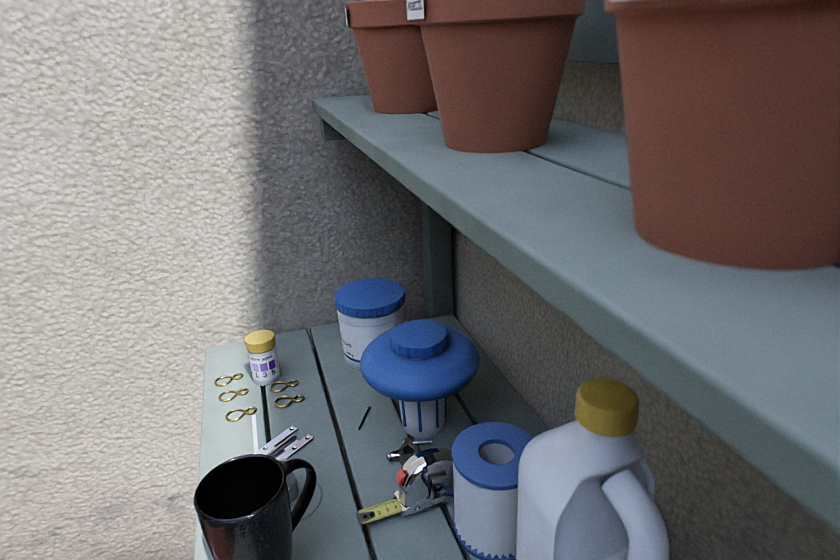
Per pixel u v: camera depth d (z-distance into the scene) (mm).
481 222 307
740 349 175
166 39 821
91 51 798
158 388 1019
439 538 599
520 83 427
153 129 859
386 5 620
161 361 1002
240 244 967
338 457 718
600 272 233
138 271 931
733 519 477
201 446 751
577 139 491
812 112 191
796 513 417
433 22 420
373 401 820
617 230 277
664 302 206
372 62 669
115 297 935
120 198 881
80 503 1056
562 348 704
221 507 549
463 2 398
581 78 573
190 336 1002
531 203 326
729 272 227
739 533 473
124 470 1059
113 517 1089
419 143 512
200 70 850
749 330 186
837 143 196
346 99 859
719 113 204
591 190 344
